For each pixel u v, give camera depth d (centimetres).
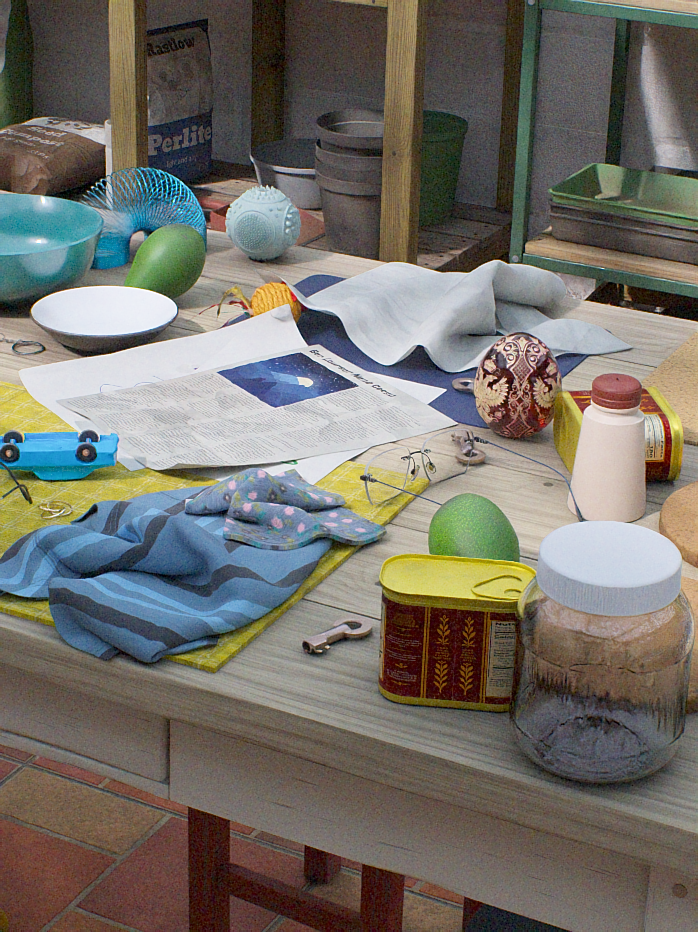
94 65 466.7
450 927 232.4
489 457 167.6
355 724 128.2
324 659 135.8
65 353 186.7
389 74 363.4
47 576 142.1
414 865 137.6
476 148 429.1
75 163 421.3
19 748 151.5
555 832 122.9
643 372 186.6
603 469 155.0
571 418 163.1
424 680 129.5
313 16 435.8
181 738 143.4
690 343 193.1
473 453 167.2
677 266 363.0
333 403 176.7
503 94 415.1
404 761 126.4
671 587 118.4
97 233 195.8
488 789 124.1
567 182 377.9
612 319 199.6
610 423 153.9
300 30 438.5
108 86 467.0
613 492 155.4
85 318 192.4
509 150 419.0
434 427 172.8
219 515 154.3
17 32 450.4
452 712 129.9
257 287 205.7
